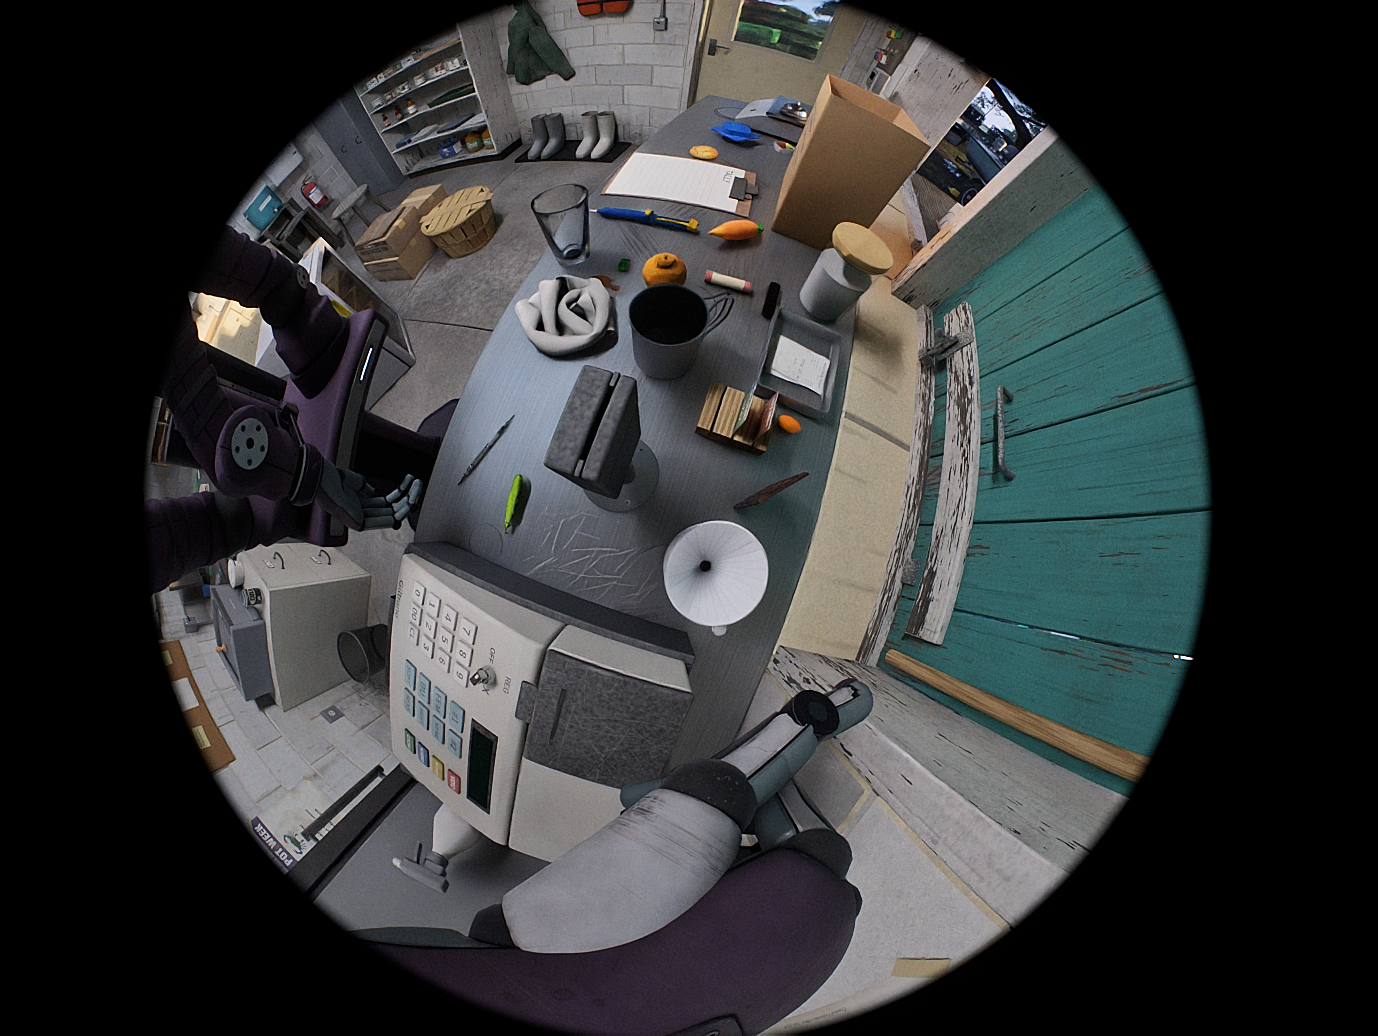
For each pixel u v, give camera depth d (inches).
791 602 19.37
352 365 14.56
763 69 26.48
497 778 10.27
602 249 19.36
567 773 10.37
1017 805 2.83
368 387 16.88
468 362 53.56
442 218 42.21
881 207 13.83
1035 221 5.84
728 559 16.63
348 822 7.47
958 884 2.00
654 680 11.34
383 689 47.38
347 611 42.48
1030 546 9.40
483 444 18.20
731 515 19.10
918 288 18.78
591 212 19.49
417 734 11.39
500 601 13.22
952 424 16.11
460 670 11.01
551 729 10.44
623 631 14.85
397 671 12.02
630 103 42.73
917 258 16.85
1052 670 6.12
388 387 50.92
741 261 20.08
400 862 6.52
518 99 35.94
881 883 4.03
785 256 20.43
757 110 19.10
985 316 13.44
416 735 11.40
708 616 14.74
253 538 8.61
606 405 9.90
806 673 14.73
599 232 19.43
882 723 9.22
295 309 8.62
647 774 10.61
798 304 20.21
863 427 20.11
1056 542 7.87
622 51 22.38
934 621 13.85
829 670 15.52
